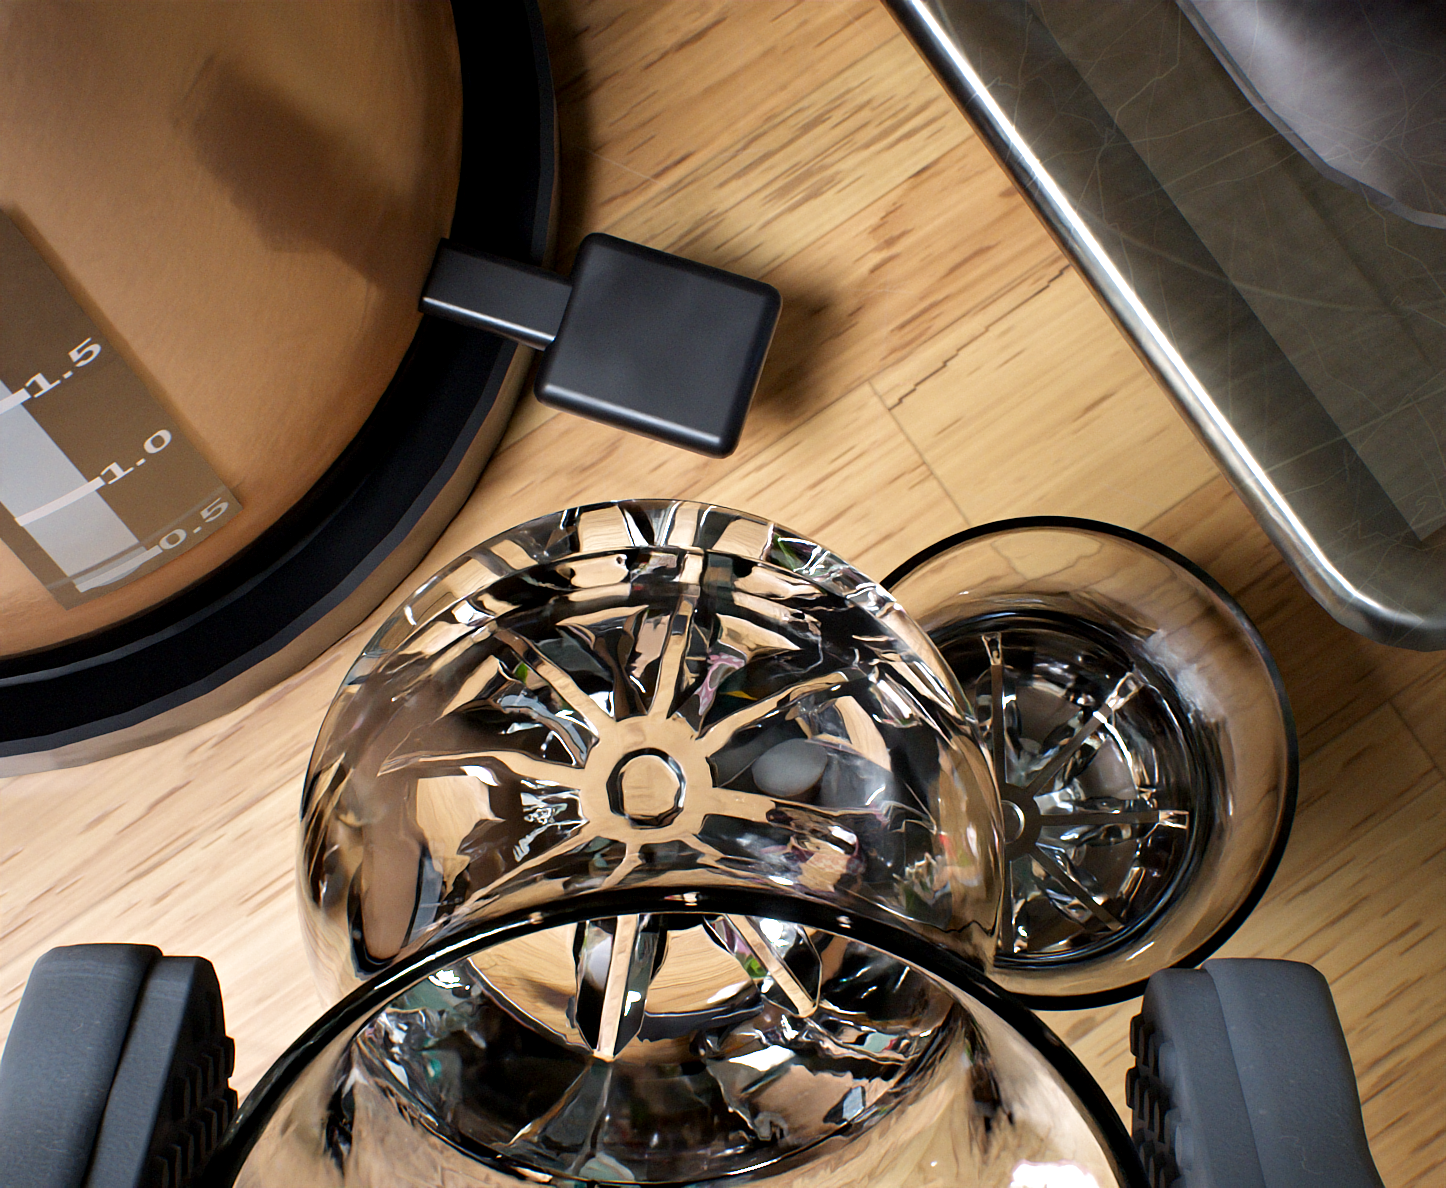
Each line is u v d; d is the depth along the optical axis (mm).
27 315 349
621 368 447
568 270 492
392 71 411
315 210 395
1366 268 489
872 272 491
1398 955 474
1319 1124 192
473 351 469
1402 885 475
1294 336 487
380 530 463
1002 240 492
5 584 416
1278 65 674
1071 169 490
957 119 495
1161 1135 202
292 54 370
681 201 493
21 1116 191
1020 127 491
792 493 486
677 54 497
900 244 492
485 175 477
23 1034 199
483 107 479
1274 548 484
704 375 447
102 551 417
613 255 450
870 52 497
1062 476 486
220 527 433
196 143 354
